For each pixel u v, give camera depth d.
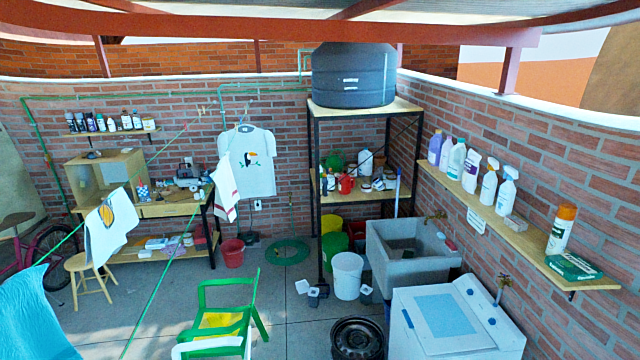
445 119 2.532
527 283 1.746
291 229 4.300
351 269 3.115
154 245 3.791
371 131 3.892
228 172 1.899
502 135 1.882
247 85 3.517
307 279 3.557
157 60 4.573
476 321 1.871
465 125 2.258
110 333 2.958
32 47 4.383
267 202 4.110
